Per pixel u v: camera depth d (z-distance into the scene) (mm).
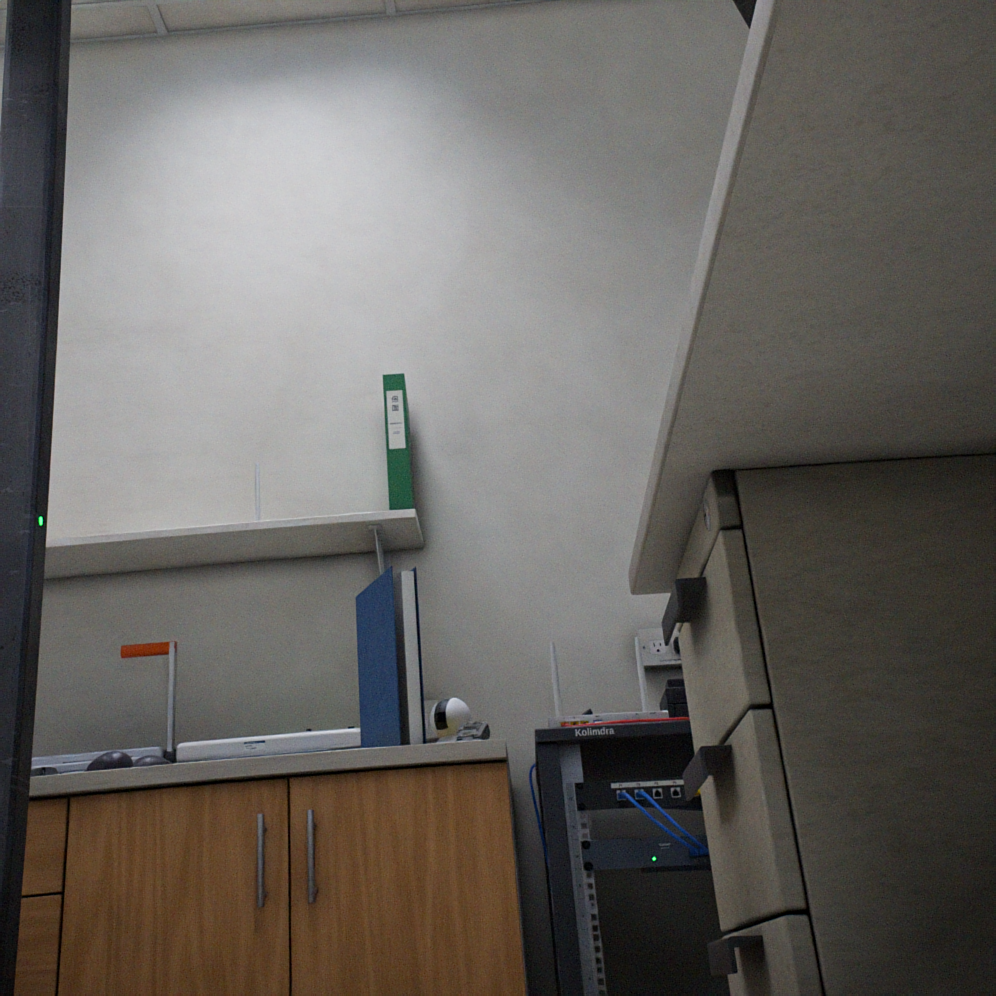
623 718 2700
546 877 2997
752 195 777
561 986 2429
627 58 3846
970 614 1141
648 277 3587
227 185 3778
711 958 1294
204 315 3631
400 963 2486
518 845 3086
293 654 3276
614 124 3769
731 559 1171
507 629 3264
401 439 3206
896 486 1185
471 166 3749
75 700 3272
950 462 1190
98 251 3726
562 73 3842
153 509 3436
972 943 1054
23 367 960
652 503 1281
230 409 3524
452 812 2572
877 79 683
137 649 3150
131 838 2595
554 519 3357
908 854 1078
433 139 3790
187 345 3601
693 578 1286
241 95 3886
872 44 657
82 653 3313
